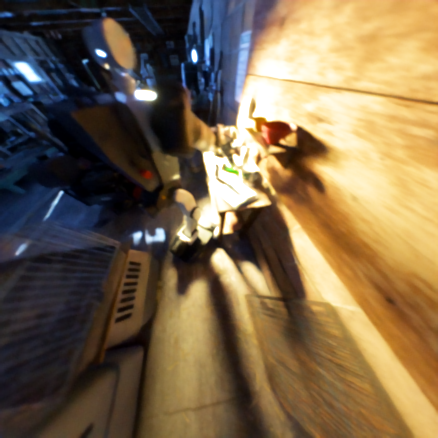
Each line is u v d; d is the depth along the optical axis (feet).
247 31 2.645
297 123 1.618
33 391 1.200
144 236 5.050
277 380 2.407
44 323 1.738
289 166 1.880
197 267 4.195
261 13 1.952
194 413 2.452
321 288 1.831
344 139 1.143
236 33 3.165
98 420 1.702
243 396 2.550
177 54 19.568
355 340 1.470
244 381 2.668
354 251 1.206
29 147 9.072
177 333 3.190
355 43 0.973
